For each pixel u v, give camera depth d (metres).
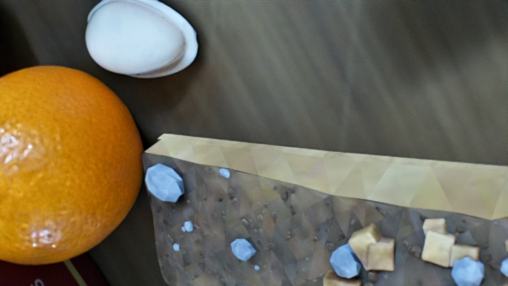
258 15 0.189
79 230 0.194
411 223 0.162
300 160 0.193
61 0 0.221
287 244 0.185
